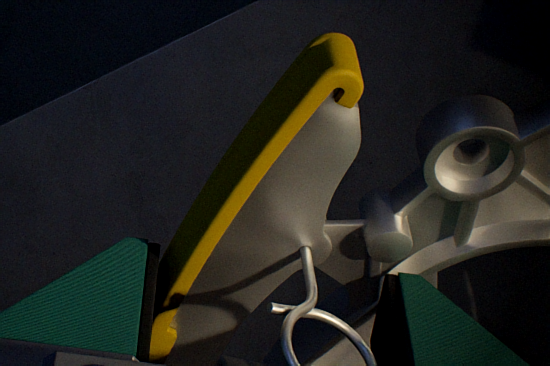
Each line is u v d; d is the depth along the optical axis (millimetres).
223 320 267
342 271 264
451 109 248
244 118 519
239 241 254
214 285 261
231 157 250
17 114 1646
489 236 261
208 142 526
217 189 251
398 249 256
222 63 518
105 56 1584
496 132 245
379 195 259
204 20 1526
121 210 547
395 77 492
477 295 494
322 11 499
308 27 502
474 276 493
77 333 234
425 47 486
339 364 280
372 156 501
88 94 544
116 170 545
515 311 489
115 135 542
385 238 254
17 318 236
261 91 514
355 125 239
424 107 490
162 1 1543
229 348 539
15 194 566
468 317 252
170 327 267
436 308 253
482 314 495
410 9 485
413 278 261
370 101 497
